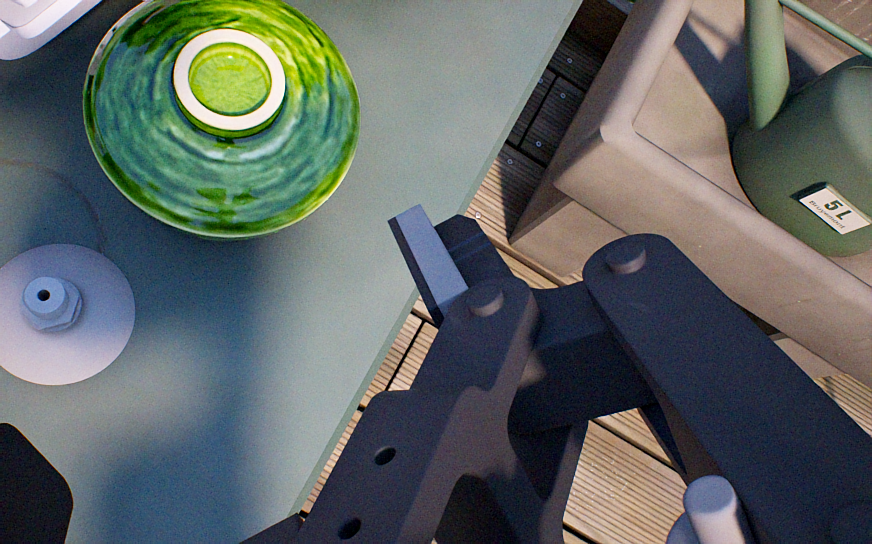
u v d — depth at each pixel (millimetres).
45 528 145
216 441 315
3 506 137
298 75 274
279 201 268
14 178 317
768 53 826
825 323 887
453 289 119
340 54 290
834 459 70
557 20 401
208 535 307
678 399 82
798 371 79
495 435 95
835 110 802
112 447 305
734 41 995
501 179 1205
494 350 101
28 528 141
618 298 99
